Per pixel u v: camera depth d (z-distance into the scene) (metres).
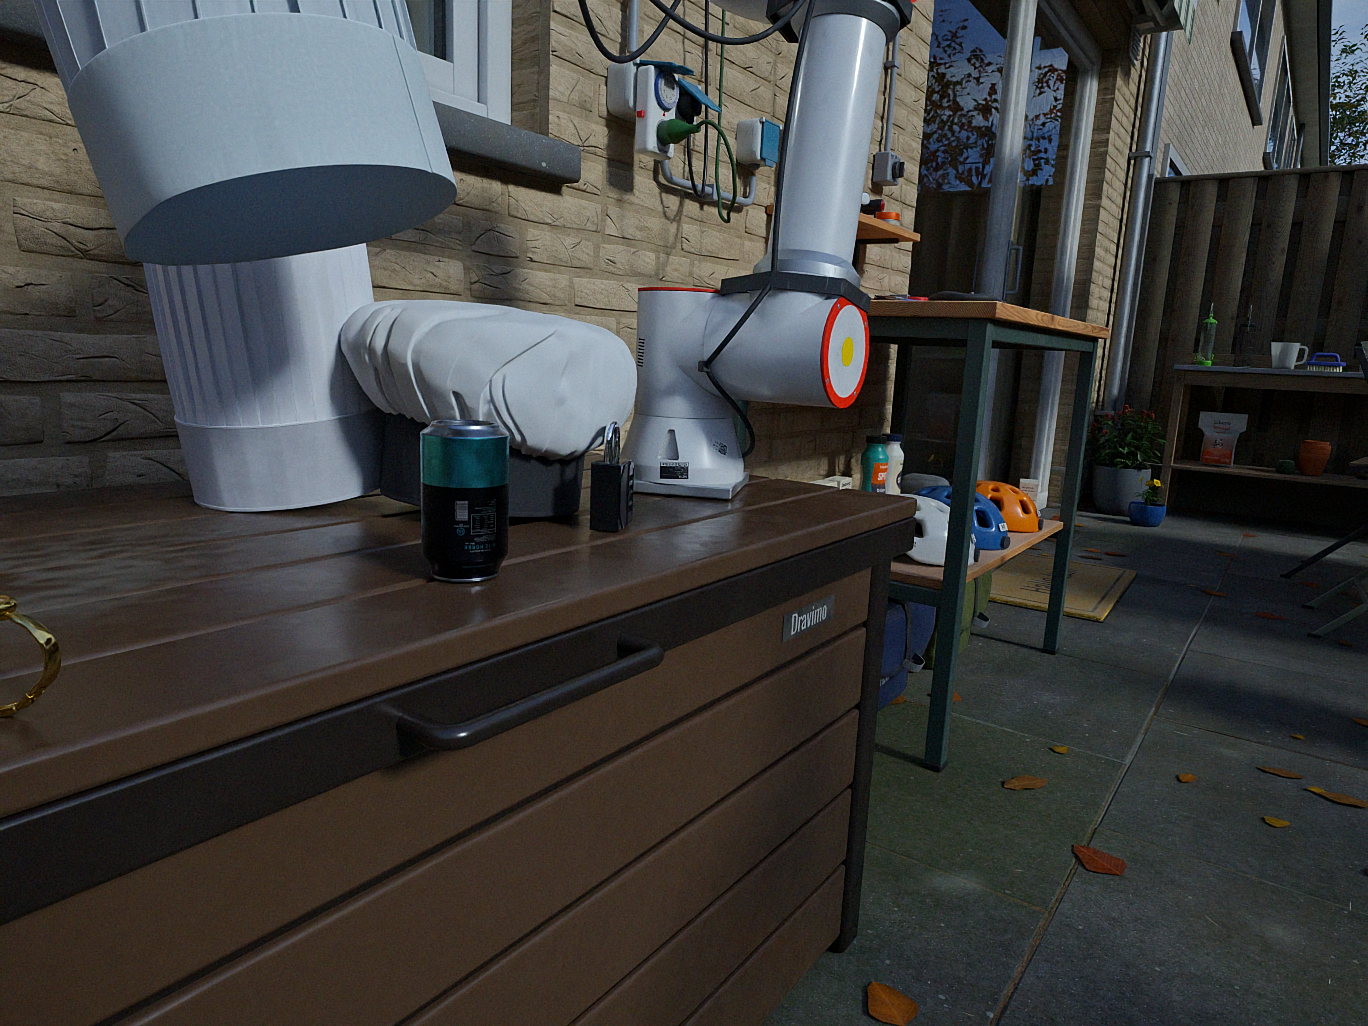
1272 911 1.258
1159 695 2.081
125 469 0.946
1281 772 1.697
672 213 1.645
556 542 0.719
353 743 0.443
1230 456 4.607
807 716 0.936
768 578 0.771
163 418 0.969
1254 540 4.112
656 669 0.693
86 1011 0.380
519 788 0.584
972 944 1.156
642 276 1.601
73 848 0.343
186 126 0.439
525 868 0.600
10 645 0.436
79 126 0.482
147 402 0.953
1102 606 2.766
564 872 0.636
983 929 1.188
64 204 0.868
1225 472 4.475
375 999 0.509
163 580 0.559
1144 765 1.707
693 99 1.512
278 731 0.409
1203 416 4.680
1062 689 2.088
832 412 2.302
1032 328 1.720
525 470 0.764
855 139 0.888
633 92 1.430
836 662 0.977
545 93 1.363
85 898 0.373
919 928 1.184
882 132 2.302
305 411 0.761
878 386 2.517
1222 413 4.633
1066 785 1.609
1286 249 4.581
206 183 0.443
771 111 1.868
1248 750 1.798
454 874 0.546
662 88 1.416
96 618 0.481
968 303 1.477
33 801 0.330
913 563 1.733
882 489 2.253
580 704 0.623
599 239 1.496
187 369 0.744
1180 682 2.172
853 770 1.066
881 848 1.377
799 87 0.900
